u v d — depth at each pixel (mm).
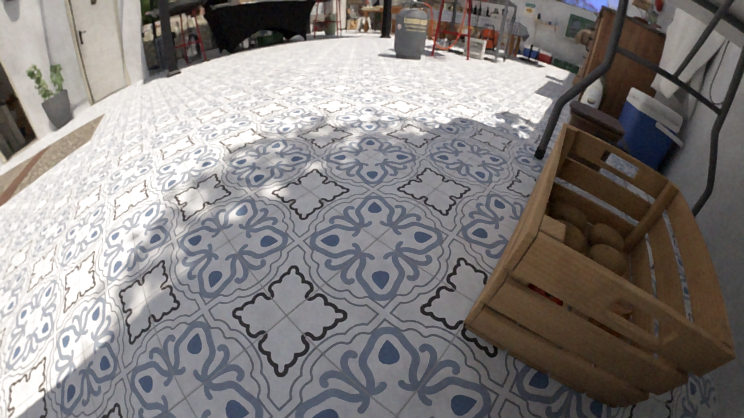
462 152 706
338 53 2186
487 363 276
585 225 426
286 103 941
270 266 362
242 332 272
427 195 537
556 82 2511
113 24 1326
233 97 1027
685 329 104
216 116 833
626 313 240
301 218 450
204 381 206
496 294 238
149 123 813
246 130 730
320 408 219
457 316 329
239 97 1022
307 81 1239
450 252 420
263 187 510
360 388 245
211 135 699
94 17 997
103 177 477
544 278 190
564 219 437
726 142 344
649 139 769
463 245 435
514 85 1707
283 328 289
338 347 282
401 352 285
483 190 570
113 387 130
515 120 1009
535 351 243
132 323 221
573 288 174
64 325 138
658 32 832
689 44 455
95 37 1184
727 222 302
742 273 195
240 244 385
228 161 581
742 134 257
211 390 200
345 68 1552
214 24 2385
